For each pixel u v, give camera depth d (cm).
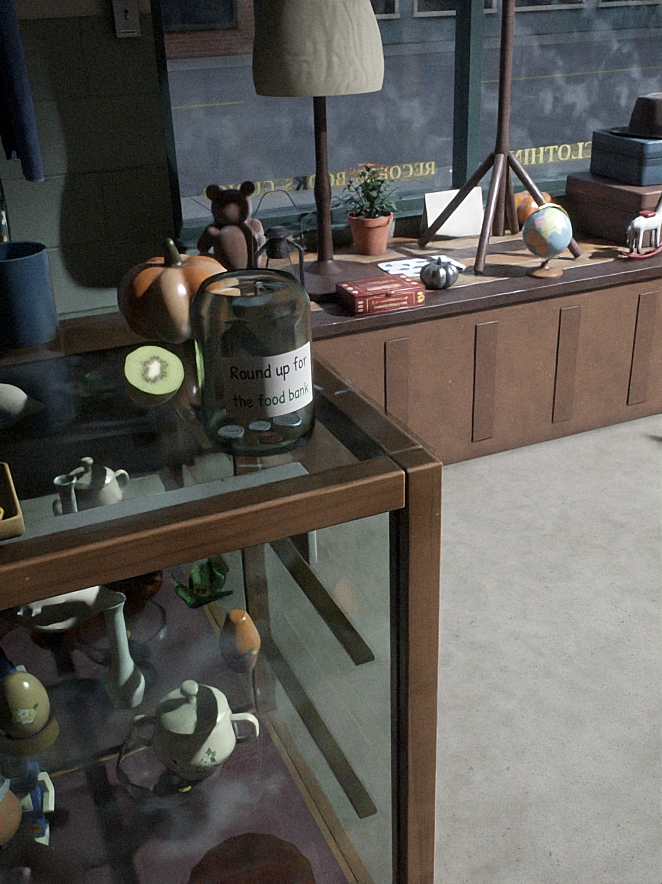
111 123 270.8
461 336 263.0
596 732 180.4
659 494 260.0
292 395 74.7
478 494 263.2
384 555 237.3
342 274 269.5
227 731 100.8
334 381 92.3
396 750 90.6
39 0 251.5
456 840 159.1
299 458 257.0
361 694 192.0
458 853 156.8
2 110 239.4
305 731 183.1
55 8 253.7
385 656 202.4
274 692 143.8
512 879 152.0
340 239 313.8
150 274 97.6
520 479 270.1
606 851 156.2
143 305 97.1
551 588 222.5
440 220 298.4
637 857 154.9
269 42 238.0
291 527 73.0
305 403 76.3
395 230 320.6
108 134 271.7
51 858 105.2
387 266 287.6
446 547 239.6
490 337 266.7
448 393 269.0
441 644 205.3
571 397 287.7
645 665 197.1
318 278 267.3
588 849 156.6
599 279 273.1
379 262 293.4
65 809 127.3
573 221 321.5
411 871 95.7
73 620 92.4
